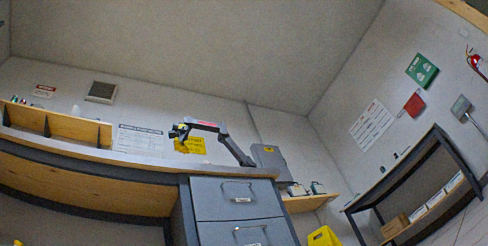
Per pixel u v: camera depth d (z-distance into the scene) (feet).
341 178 8.530
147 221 3.758
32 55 4.804
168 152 5.678
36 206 2.547
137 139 5.426
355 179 8.106
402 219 5.263
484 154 3.718
